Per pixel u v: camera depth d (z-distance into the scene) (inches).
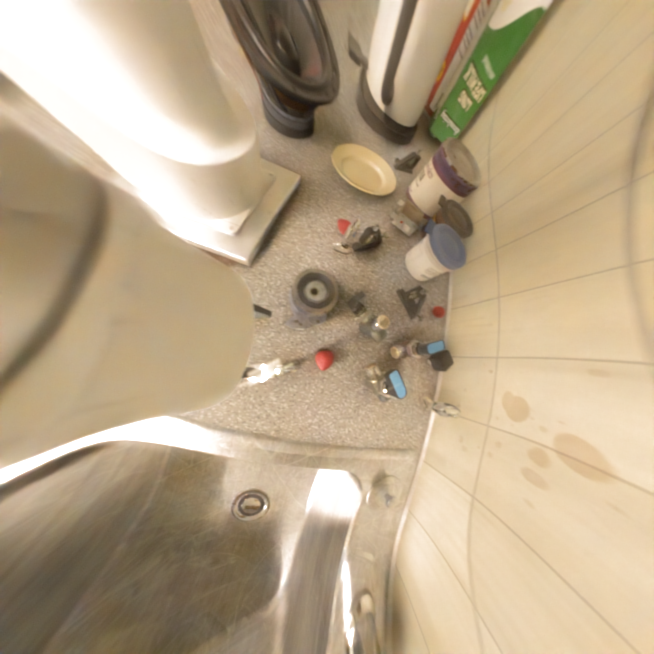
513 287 8.07
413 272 11.21
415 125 13.61
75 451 5.56
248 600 11.44
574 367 5.24
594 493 4.55
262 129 9.06
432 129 14.76
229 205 6.59
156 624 10.07
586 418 4.81
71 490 6.38
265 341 8.12
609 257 5.41
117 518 8.66
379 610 8.31
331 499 11.16
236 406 7.37
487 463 6.77
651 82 6.68
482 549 5.99
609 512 4.42
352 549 8.17
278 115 8.63
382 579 8.53
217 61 8.58
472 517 6.48
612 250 5.43
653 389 4.34
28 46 3.83
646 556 4.20
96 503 7.36
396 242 11.50
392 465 9.58
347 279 9.89
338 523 9.39
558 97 8.93
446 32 9.52
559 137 8.03
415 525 8.65
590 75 8.24
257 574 11.70
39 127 6.11
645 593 4.22
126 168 5.05
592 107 7.58
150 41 3.51
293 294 7.45
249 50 6.57
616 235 5.50
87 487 6.76
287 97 7.46
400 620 8.09
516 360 7.13
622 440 4.42
